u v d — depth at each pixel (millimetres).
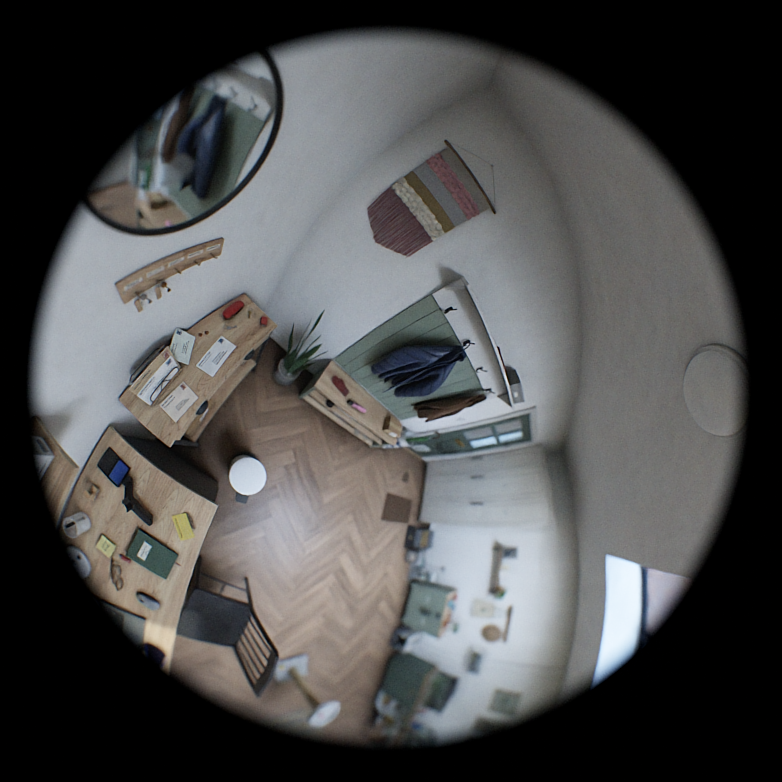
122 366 201
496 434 2070
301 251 937
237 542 790
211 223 253
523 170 324
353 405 1695
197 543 325
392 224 732
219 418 1061
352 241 861
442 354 1178
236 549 754
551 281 703
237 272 599
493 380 1392
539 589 947
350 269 1010
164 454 520
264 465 1252
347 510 1717
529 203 445
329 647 631
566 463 1828
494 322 1050
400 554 1998
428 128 286
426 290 1023
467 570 1792
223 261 450
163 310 305
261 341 914
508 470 2129
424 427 2315
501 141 245
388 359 1321
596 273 427
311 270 1047
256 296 1006
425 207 622
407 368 1355
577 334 851
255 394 1381
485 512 1951
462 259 815
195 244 261
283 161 236
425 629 1112
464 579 1699
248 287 811
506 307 944
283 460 1407
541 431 1808
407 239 790
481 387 1514
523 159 277
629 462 426
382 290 1090
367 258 936
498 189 455
